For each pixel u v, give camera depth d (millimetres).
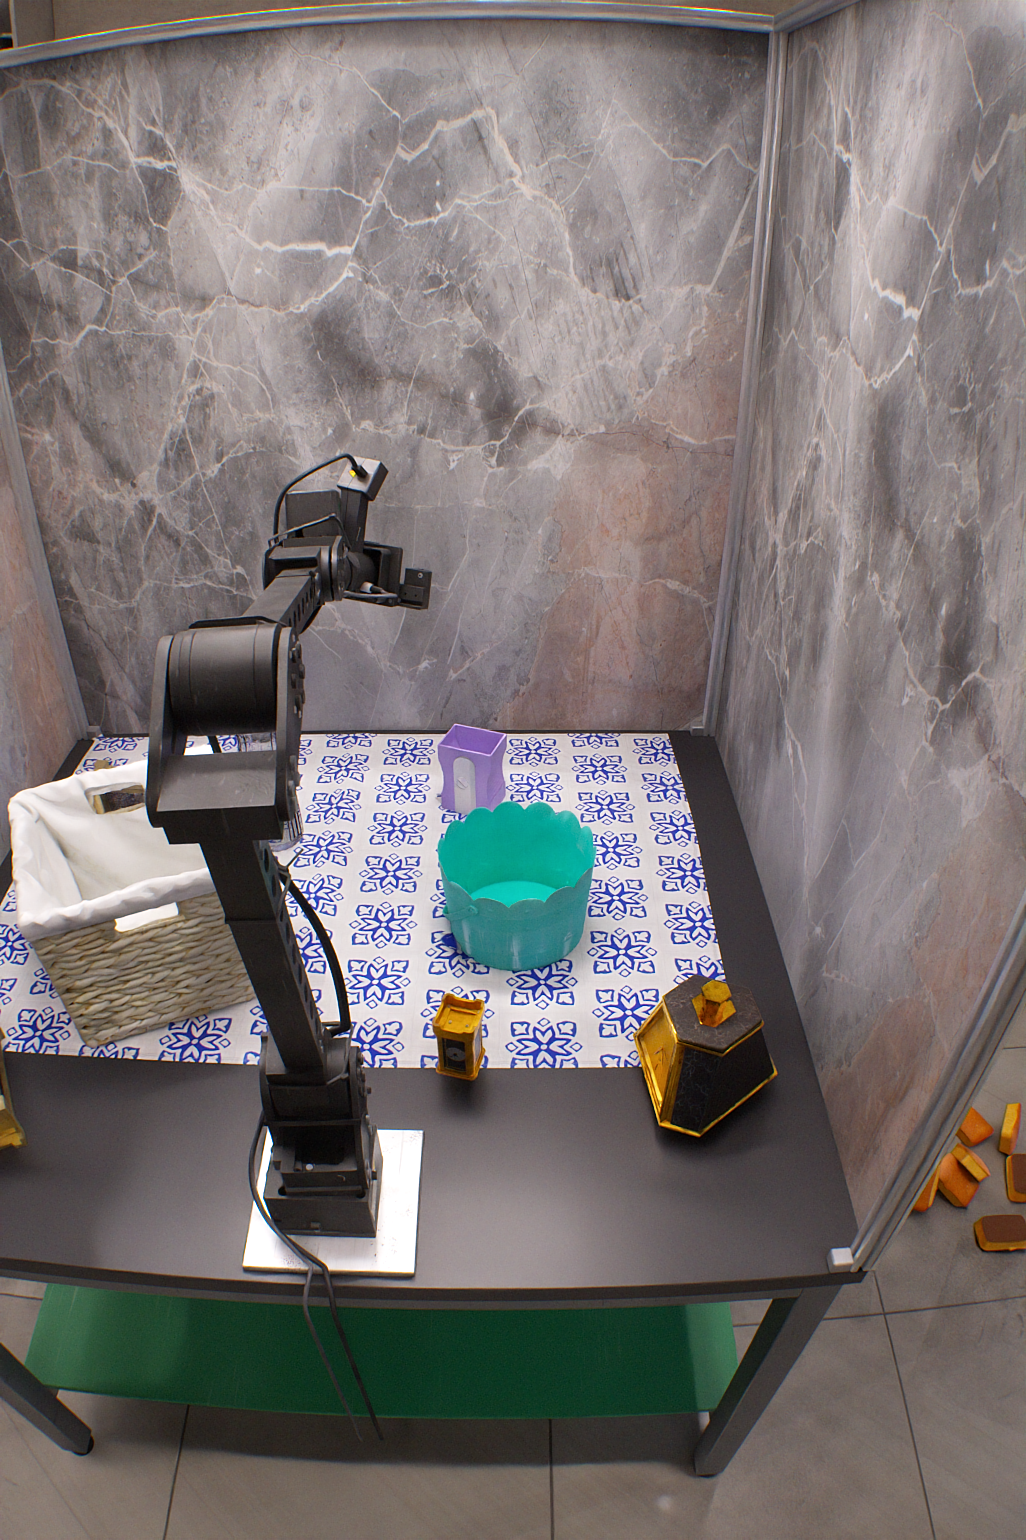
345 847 1318
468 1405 1202
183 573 1390
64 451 1262
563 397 1246
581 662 1501
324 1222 831
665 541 1378
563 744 1538
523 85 994
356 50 960
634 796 1426
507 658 1494
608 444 1288
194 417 1245
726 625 1441
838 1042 947
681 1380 1231
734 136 1031
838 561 941
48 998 1080
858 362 846
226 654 548
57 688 1462
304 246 1110
